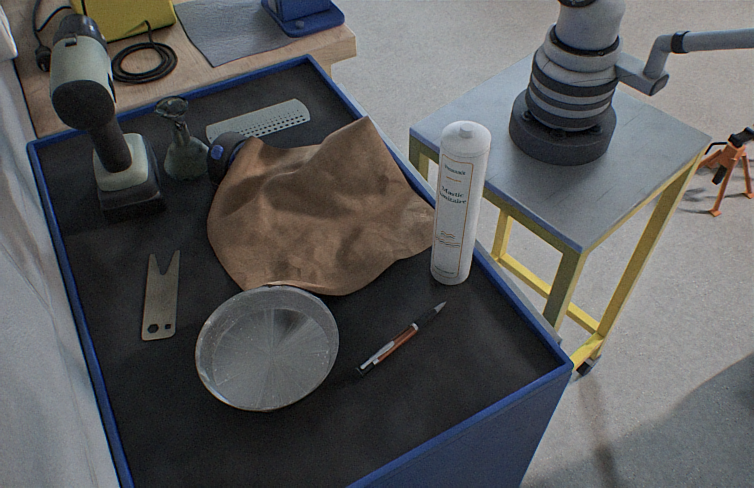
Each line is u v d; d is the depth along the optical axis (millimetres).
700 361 1743
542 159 1045
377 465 609
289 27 1245
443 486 731
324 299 737
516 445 772
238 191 826
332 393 659
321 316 690
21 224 657
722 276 1933
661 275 1938
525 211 987
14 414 397
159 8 1232
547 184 1015
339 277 756
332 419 640
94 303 738
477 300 733
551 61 960
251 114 963
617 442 1596
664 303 1871
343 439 626
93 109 675
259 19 1291
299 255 771
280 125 945
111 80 704
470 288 745
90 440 557
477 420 627
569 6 874
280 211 806
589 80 940
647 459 1567
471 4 3003
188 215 828
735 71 2625
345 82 2609
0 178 652
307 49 1220
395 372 674
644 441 1597
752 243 2017
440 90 2565
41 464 406
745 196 2153
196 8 1323
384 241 778
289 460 613
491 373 672
